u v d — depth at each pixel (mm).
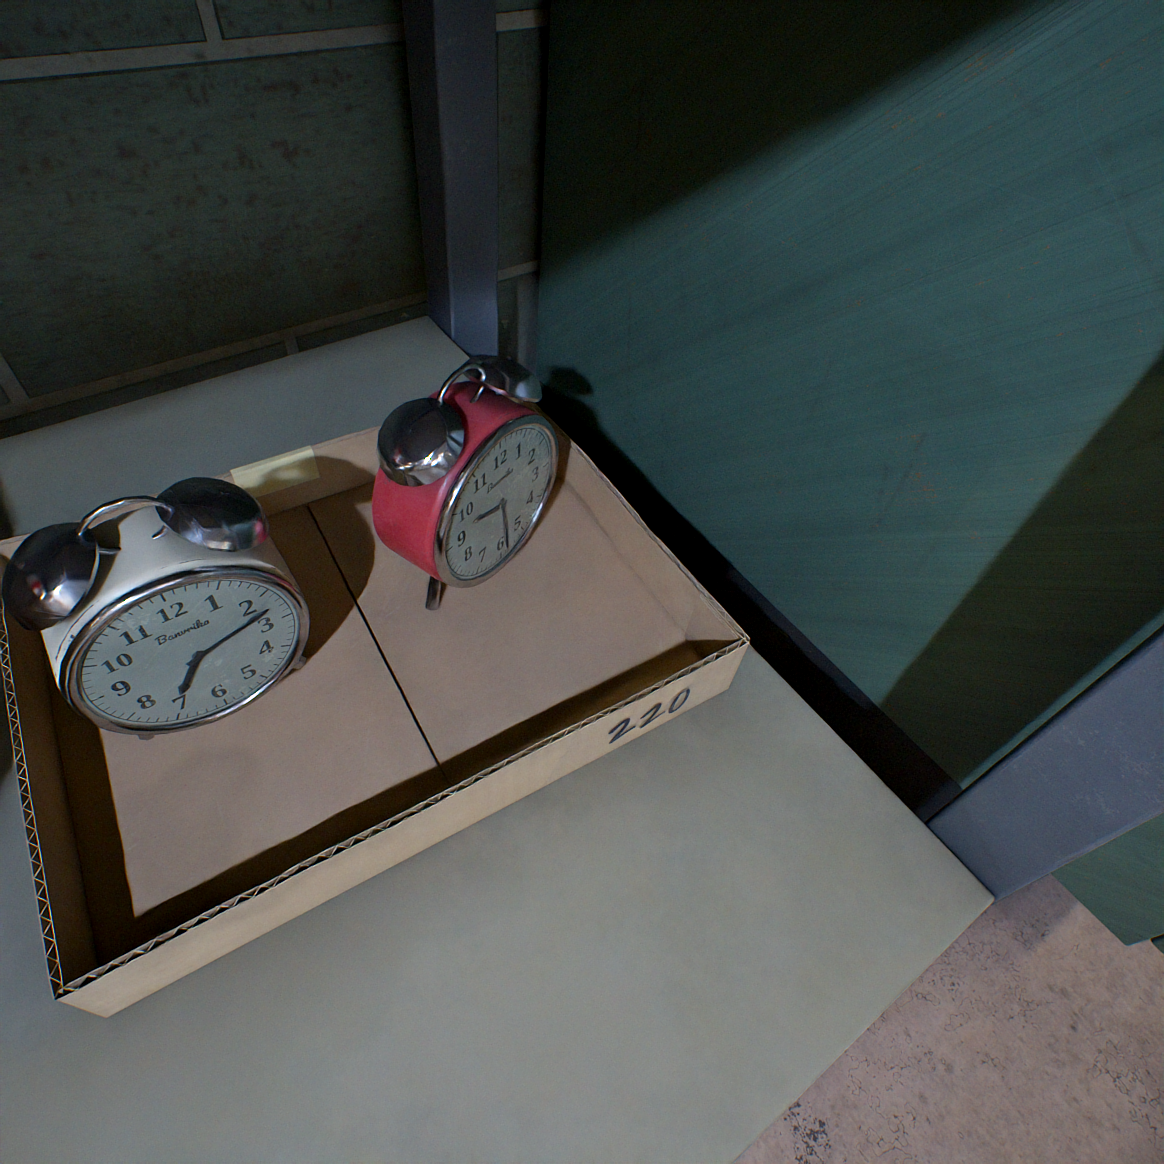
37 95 424
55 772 330
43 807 302
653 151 510
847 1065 483
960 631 463
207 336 575
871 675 548
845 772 378
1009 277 352
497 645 402
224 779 343
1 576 366
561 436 463
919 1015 506
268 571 305
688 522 665
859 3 357
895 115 364
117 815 328
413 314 674
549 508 472
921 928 331
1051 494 378
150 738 349
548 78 570
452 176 504
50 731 345
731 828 354
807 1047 298
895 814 365
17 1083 272
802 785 371
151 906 306
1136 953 543
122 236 495
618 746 375
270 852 323
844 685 594
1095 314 328
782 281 465
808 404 490
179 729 330
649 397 635
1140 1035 508
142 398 579
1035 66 309
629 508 424
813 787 371
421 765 355
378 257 614
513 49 562
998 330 366
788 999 308
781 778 373
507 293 720
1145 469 337
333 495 466
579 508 474
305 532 444
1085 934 549
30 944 301
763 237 463
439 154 492
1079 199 315
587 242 616
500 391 344
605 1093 283
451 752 360
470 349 618
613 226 580
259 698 371
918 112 355
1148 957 542
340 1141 268
